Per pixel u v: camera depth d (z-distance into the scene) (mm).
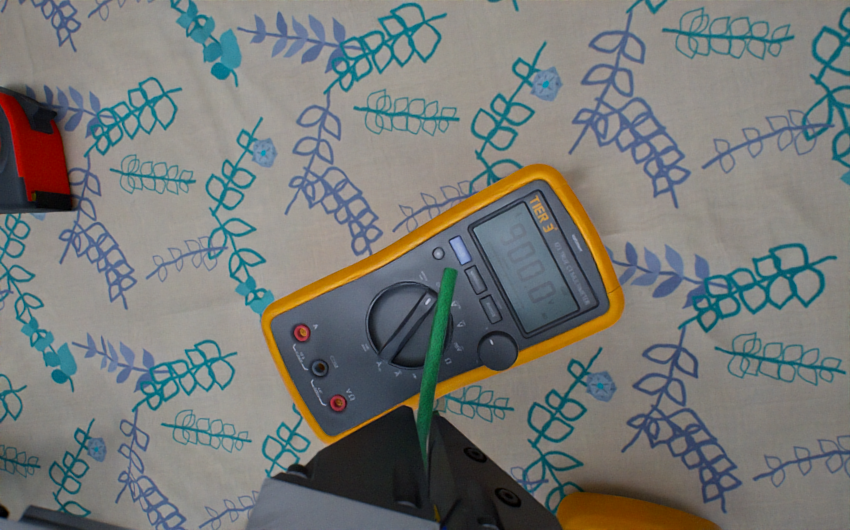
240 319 282
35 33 289
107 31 281
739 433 238
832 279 225
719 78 226
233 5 265
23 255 305
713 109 228
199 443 294
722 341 236
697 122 229
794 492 236
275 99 266
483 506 129
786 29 219
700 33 226
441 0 245
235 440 289
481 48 244
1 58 295
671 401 242
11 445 320
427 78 250
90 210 293
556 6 236
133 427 291
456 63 247
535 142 243
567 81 238
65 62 287
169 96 277
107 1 279
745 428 237
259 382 283
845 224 222
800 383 231
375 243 263
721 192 230
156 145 282
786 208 226
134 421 291
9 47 293
